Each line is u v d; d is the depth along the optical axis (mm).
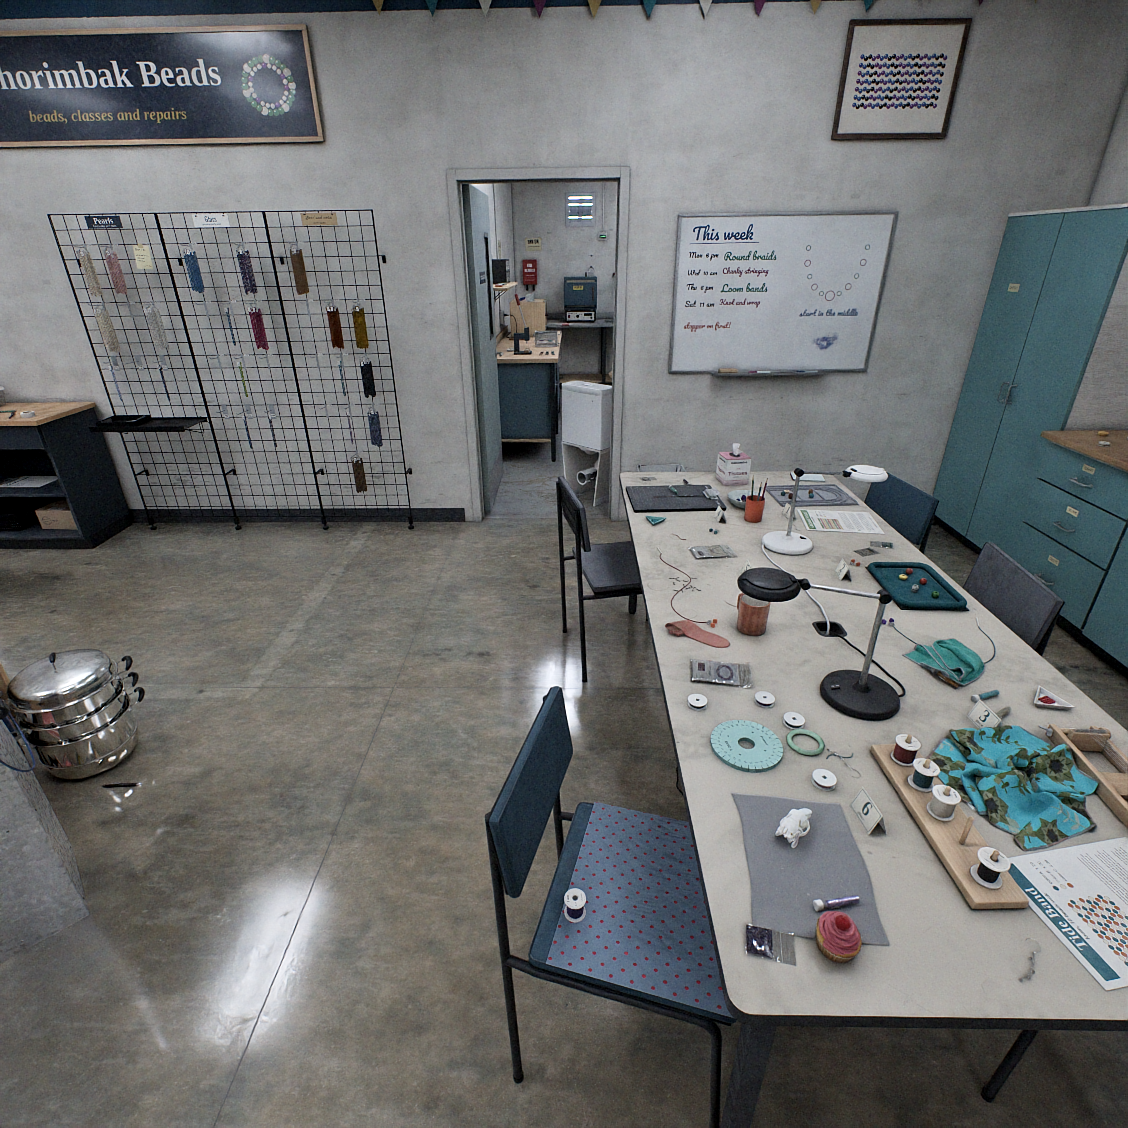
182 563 3862
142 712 2604
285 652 2985
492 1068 1454
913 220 3529
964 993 897
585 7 3140
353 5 3154
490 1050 1487
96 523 4091
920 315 3751
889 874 1069
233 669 2867
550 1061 1465
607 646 2998
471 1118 1371
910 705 1462
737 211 3526
